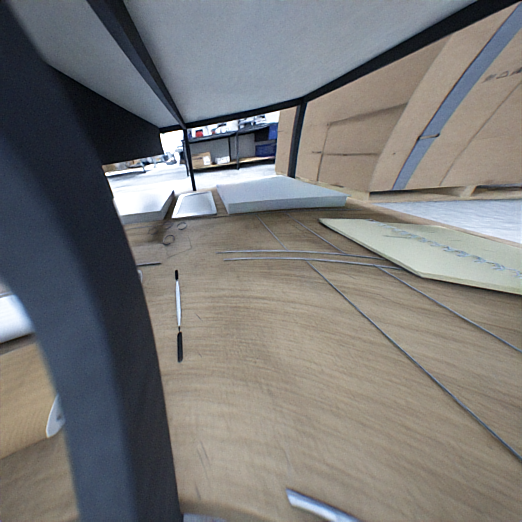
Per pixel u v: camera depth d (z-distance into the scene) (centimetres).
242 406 25.5
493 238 52.6
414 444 24.8
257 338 30.1
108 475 12.4
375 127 86.3
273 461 23.3
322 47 45.4
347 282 38.7
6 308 41.1
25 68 7.3
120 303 10.7
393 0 39.0
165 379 28.2
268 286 37.6
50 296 8.5
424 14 50.2
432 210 88.6
